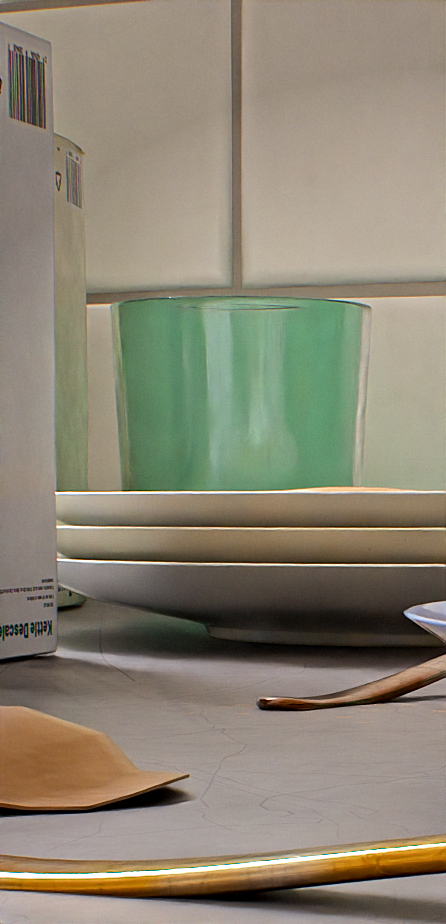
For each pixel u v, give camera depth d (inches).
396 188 33.12
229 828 10.53
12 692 17.66
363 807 11.24
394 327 33.30
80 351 30.59
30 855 9.73
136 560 22.56
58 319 29.47
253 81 33.87
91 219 35.04
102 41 34.79
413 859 8.41
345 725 15.21
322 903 8.61
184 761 13.15
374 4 33.09
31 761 11.24
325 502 21.18
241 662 20.85
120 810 11.11
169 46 34.37
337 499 21.12
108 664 20.57
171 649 22.56
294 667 20.27
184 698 17.18
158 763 13.05
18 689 17.93
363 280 33.44
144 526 22.47
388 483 33.47
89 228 35.06
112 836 10.27
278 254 33.88
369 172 33.27
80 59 34.95
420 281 33.14
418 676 17.21
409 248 33.10
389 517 21.31
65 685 18.32
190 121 34.31
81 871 8.90
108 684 18.42
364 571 21.13
